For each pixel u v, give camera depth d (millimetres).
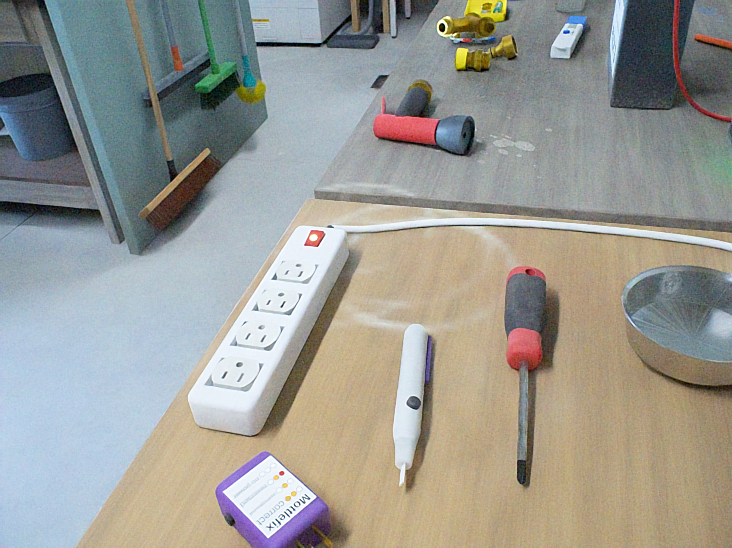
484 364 505
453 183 738
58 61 1988
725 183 698
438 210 693
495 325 541
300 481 397
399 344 530
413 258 625
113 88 2079
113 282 2189
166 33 2325
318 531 373
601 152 774
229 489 393
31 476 1565
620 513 396
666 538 381
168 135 2405
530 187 719
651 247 614
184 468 445
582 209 677
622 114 856
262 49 4131
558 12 1244
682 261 593
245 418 450
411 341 506
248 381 464
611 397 470
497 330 535
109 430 1665
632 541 381
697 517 391
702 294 523
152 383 1791
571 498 407
